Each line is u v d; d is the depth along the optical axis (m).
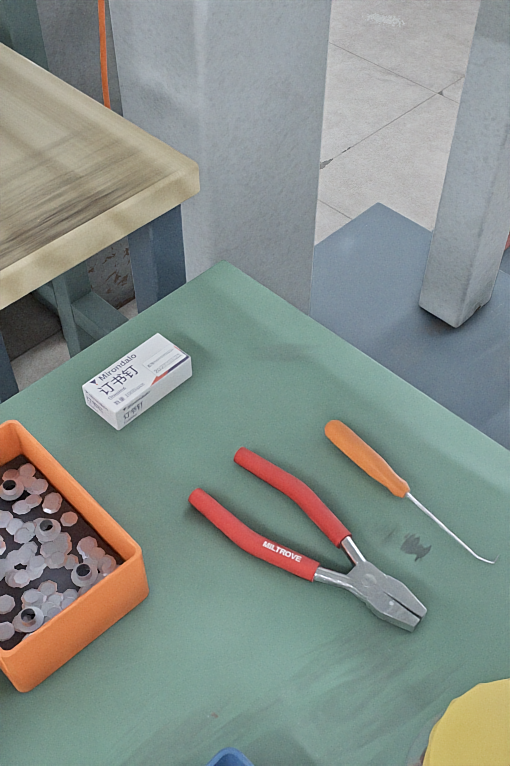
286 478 0.546
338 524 0.524
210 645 0.486
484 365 1.504
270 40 1.033
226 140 1.075
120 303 1.712
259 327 0.650
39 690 0.469
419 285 1.637
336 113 2.186
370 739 0.453
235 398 0.605
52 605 0.478
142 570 0.479
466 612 0.500
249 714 0.461
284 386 0.612
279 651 0.484
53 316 1.704
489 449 0.577
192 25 0.945
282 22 1.031
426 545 0.529
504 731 0.337
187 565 0.519
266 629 0.492
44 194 0.658
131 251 0.751
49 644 0.451
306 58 1.102
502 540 0.531
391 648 0.485
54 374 0.618
